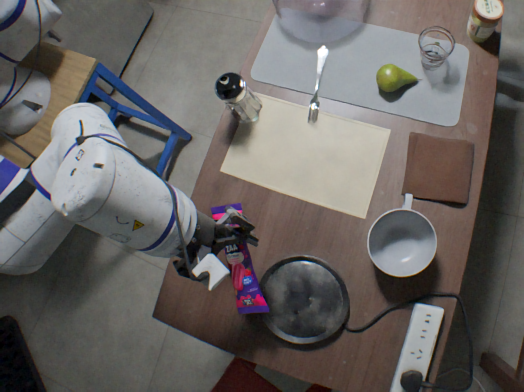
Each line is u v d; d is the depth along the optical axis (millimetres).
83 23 1325
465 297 1227
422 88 849
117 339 1162
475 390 1071
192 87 1635
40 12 717
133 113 1443
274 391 757
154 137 1536
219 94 724
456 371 1106
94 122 431
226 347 623
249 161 791
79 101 868
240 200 757
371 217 735
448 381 1092
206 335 632
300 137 811
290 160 790
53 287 1242
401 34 912
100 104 1614
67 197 316
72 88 863
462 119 817
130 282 1263
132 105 1606
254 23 1769
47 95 846
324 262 679
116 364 1122
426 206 740
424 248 681
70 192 319
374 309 656
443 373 1106
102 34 1452
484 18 801
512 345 1132
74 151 359
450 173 745
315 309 645
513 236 1314
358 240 716
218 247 512
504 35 1694
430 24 925
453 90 844
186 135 1477
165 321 642
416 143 791
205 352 1153
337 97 847
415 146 790
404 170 774
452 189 733
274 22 941
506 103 1549
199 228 461
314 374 600
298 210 746
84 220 321
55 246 405
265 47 910
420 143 791
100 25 1427
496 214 1355
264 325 644
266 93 861
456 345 1150
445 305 652
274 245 715
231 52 1705
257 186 769
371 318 648
